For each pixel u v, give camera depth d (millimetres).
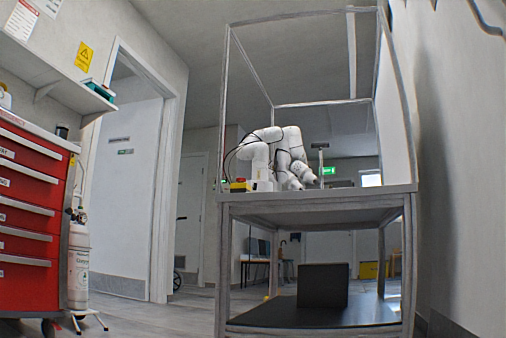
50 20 1672
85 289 1484
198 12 2713
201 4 2609
